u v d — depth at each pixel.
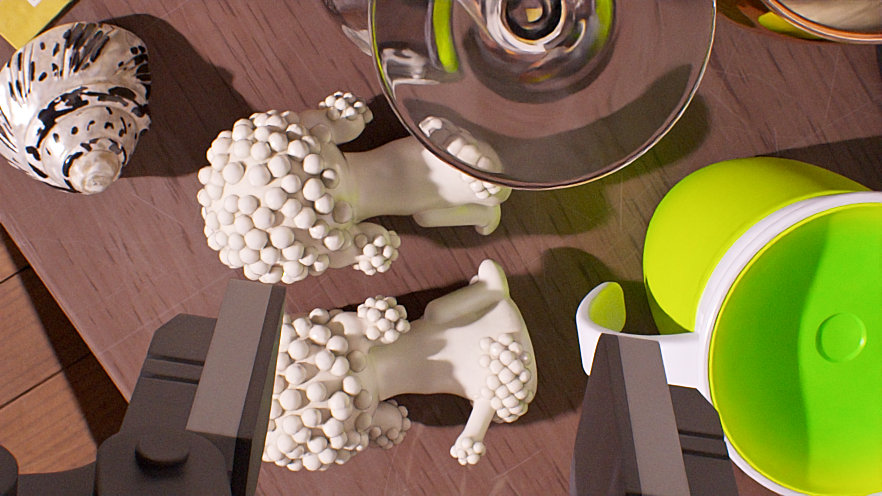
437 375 0.494
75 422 1.348
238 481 0.174
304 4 0.495
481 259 0.524
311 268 0.471
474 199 0.487
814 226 0.429
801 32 0.428
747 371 0.442
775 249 0.429
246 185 0.458
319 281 0.517
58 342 1.330
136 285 0.508
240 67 0.497
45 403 1.340
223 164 0.463
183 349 0.194
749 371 0.443
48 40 0.470
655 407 0.191
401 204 0.481
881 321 0.448
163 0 0.489
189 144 0.500
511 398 0.493
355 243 0.474
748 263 0.424
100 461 0.163
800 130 0.530
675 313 0.465
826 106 0.529
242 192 0.458
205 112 0.499
